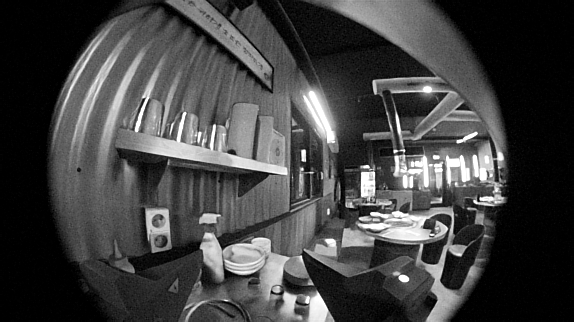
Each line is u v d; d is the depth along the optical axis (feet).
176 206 1.170
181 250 1.110
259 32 2.504
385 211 6.525
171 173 1.172
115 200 0.657
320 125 8.077
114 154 0.657
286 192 3.509
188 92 1.292
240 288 1.046
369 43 3.372
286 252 3.317
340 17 2.648
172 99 1.103
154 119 0.579
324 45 4.003
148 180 0.914
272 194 2.883
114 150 0.655
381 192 14.376
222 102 1.755
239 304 0.812
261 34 2.542
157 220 0.892
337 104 8.337
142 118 0.515
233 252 1.552
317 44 4.007
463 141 8.623
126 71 0.638
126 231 0.698
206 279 1.089
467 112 3.425
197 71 1.346
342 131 13.046
